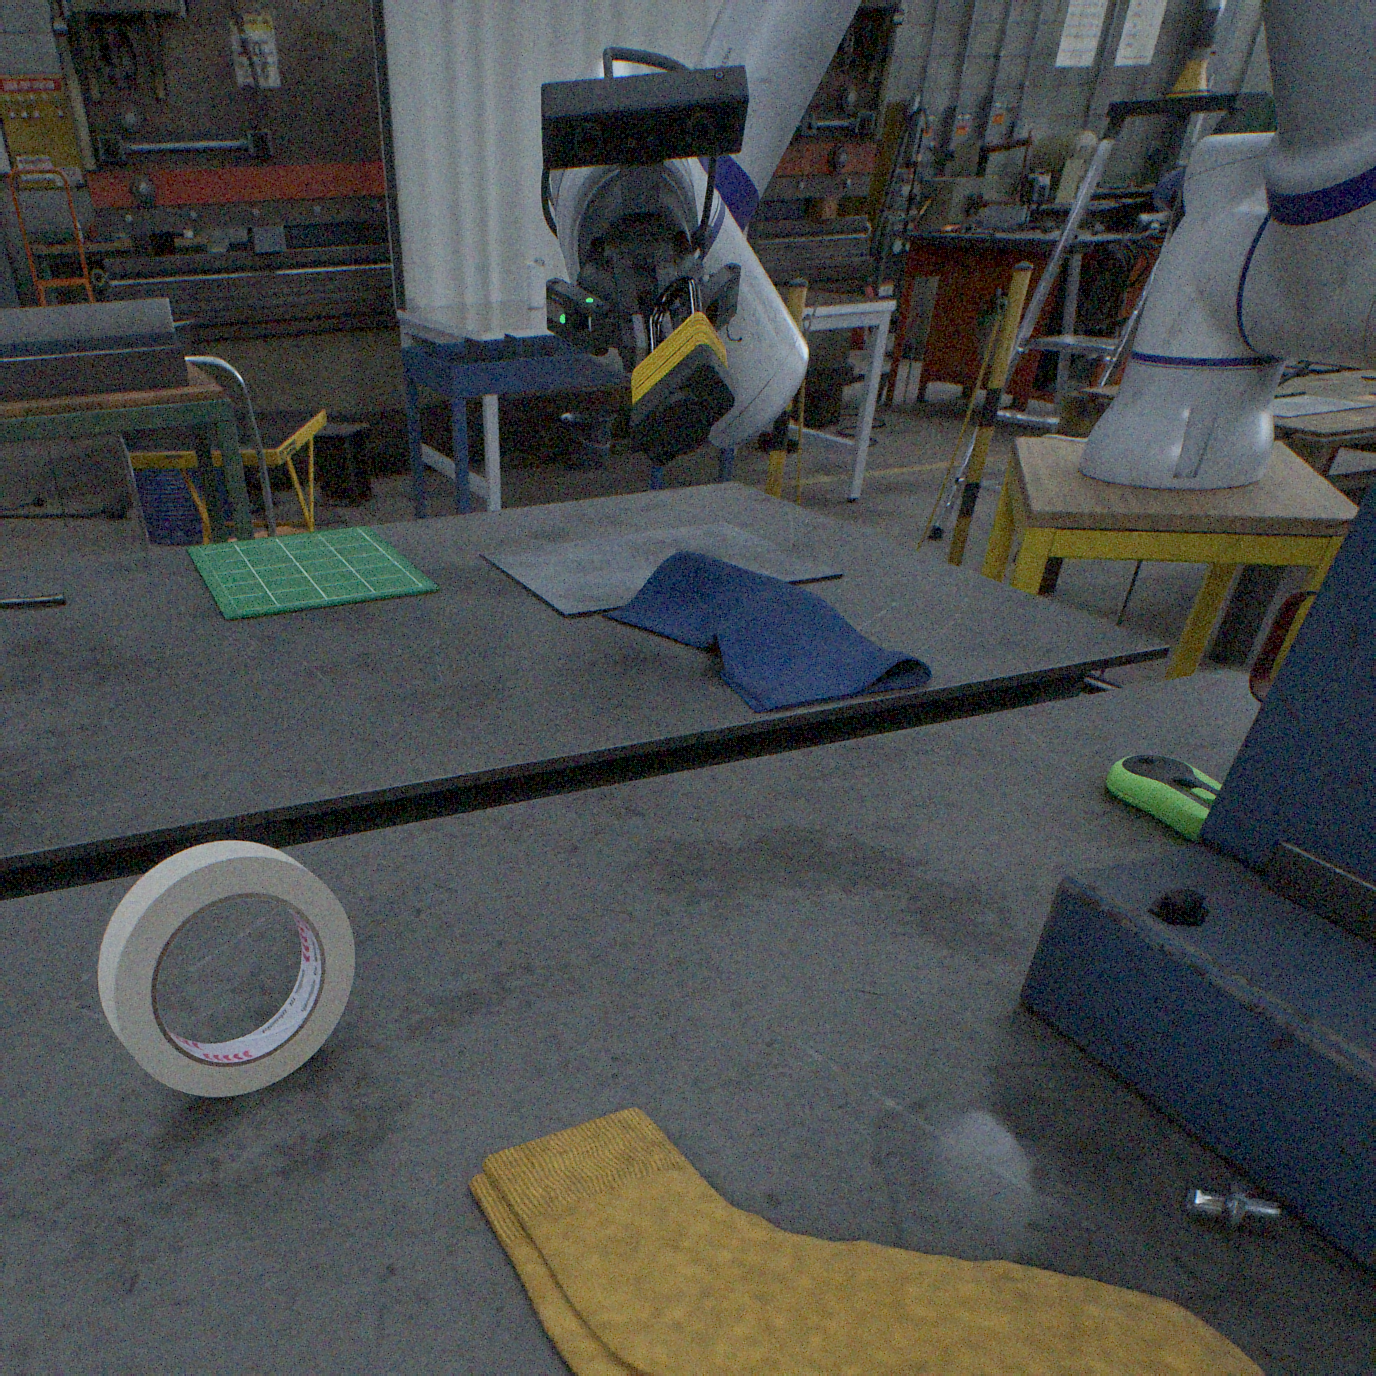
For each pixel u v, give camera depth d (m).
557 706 0.832
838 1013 0.521
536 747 0.774
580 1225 0.403
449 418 5.734
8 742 0.812
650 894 0.612
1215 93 10.315
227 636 0.987
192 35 4.613
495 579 1.098
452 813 0.826
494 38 4.521
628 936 0.579
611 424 5.704
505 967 0.560
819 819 0.675
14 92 7.779
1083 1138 0.450
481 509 5.191
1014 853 0.635
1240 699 0.800
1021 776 0.713
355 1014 0.533
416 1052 0.508
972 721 0.785
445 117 4.626
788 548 1.151
